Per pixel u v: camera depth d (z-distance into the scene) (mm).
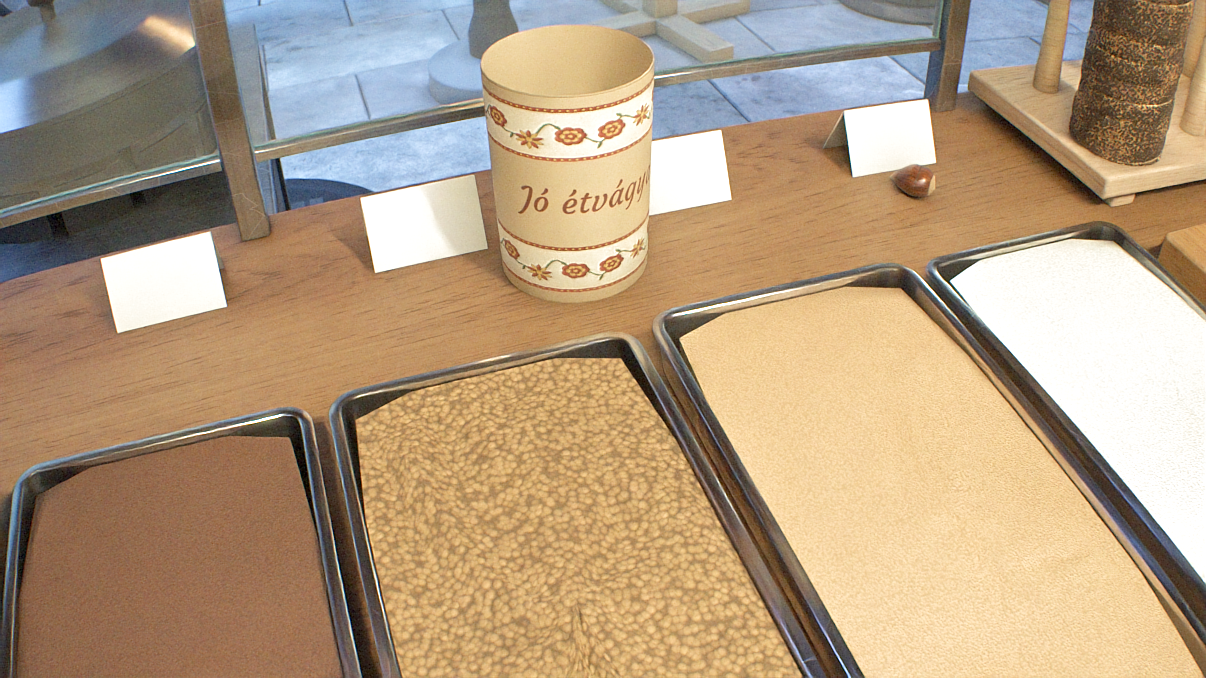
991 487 433
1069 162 669
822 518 426
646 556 409
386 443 462
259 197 629
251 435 474
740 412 476
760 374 494
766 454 457
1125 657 359
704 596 392
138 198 888
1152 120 621
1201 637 359
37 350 567
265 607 389
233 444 467
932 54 743
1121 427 457
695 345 513
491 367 497
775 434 460
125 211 867
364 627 423
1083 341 496
